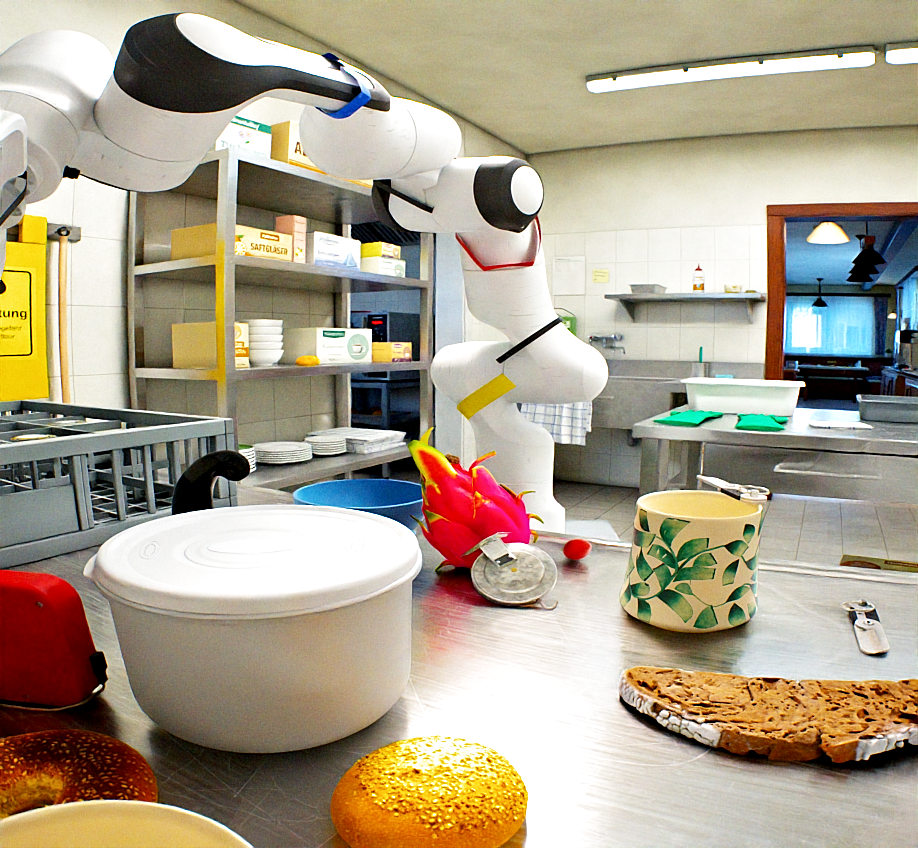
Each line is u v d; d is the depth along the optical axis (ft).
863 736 0.819
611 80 9.037
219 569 0.904
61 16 5.021
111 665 1.131
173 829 0.407
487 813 0.668
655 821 0.724
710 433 4.834
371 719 0.916
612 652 1.251
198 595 0.773
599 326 13.495
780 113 10.219
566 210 13.520
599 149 12.976
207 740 0.824
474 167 2.316
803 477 4.553
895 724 0.836
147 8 5.754
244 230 5.997
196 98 1.274
